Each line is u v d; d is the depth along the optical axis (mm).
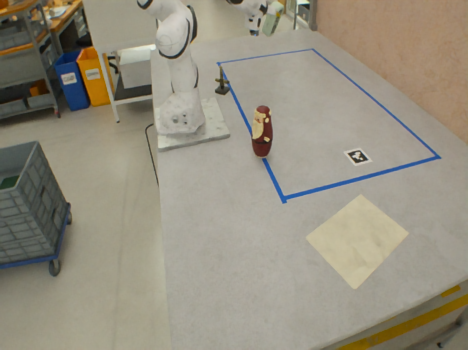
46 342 1432
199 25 5359
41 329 1482
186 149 1137
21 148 1628
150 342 1448
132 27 2495
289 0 5635
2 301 1589
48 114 3204
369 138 1149
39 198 1574
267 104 1367
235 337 635
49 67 2947
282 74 1599
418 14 1225
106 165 2487
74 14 3760
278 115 1293
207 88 1508
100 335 1471
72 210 2120
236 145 1144
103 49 2544
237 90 1480
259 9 1105
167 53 979
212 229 852
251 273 747
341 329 636
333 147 1113
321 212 884
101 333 1478
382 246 786
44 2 4019
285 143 1142
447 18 1081
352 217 864
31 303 1590
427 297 685
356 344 1401
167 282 736
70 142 2767
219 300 698
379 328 1448
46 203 1649
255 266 761
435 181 960
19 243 1547
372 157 1063
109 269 1759
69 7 3767
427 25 1190
